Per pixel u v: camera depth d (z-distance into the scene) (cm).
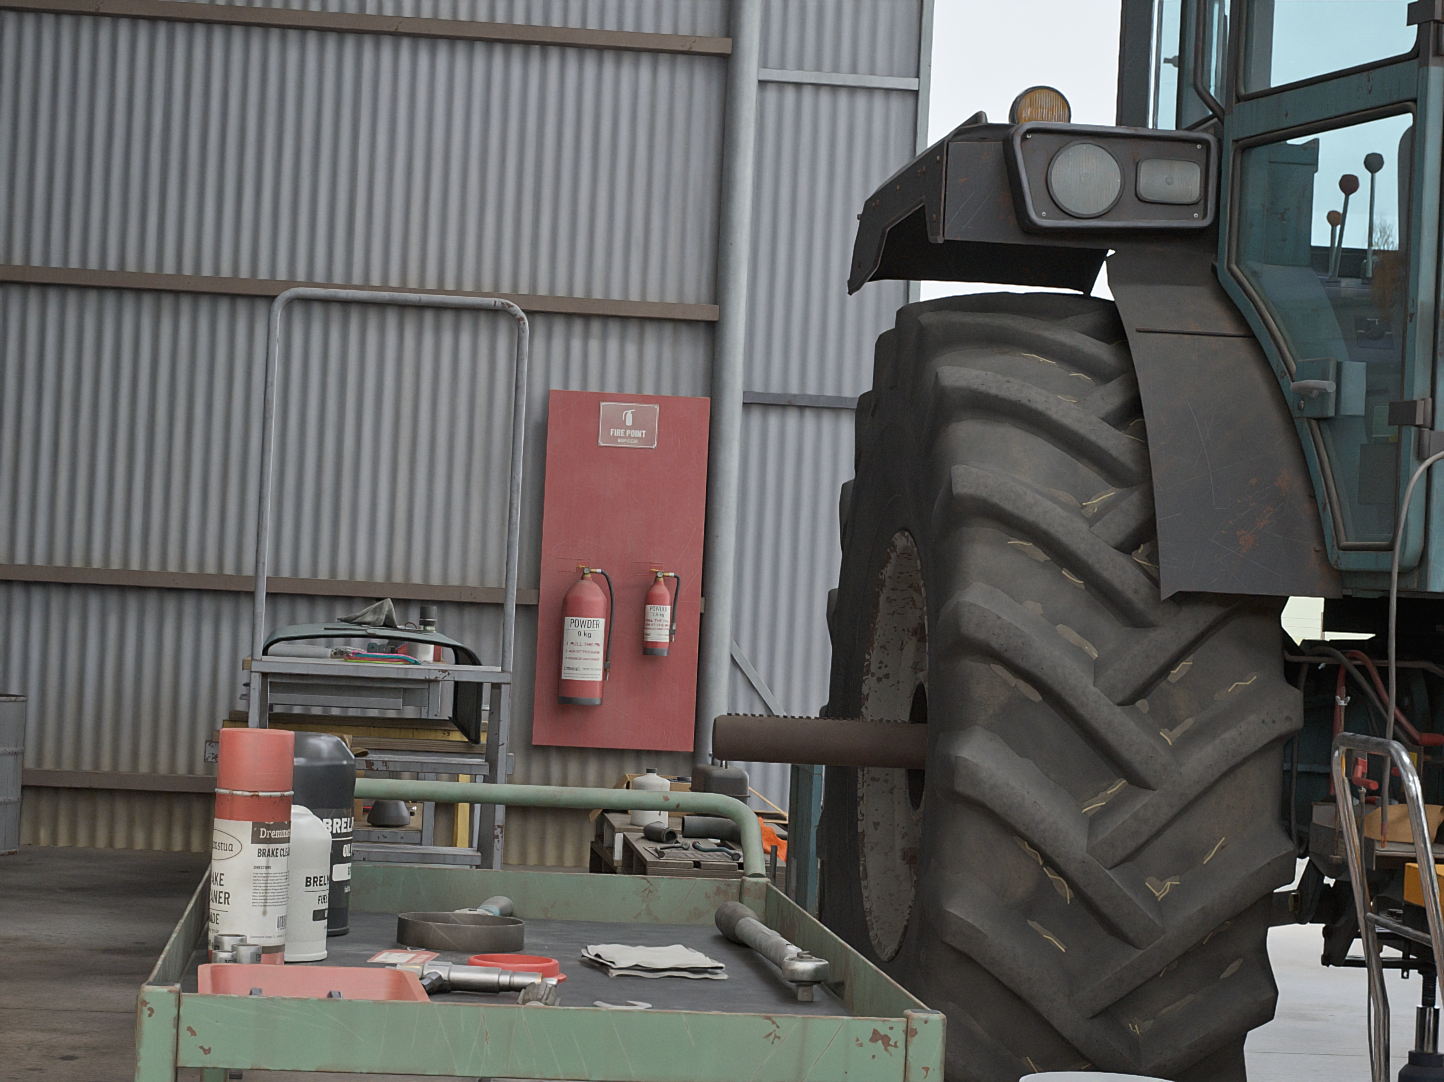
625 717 1346.9
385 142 1352.8
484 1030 227.9
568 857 1356.5
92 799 1338.3
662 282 1363.2
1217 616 580.7
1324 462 573.3
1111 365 612.6
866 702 702.9
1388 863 553.0
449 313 1354.3
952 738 582.7
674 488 1349.8
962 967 586.4
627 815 1265.1
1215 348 601.8
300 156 1347.8
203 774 1343.2
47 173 1338.8
